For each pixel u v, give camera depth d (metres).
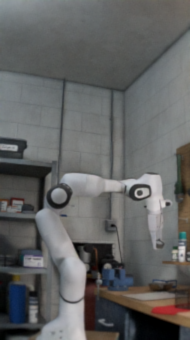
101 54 2.846
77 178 1.561
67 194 1.478
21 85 3.163
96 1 2.172
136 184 1.618
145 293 1.751
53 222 1.480
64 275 1.376
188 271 2.104
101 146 3.306
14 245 2.816
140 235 2.857
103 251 2.932
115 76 3.224
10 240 2.815
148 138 2.916
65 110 3.261
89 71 3.142
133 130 3.225
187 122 2.367
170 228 2.428
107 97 3.454
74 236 3.015
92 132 3.307
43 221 1.476
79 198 3.111
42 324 2.305
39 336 1.431
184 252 2.070
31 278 2.800
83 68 3.089
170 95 2.627
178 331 1.650
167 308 1.276
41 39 2.632
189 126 2.338
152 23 2.390
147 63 2.964
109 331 1.741
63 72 3.168
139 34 2.538
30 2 2.178
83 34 2.563
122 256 3.126
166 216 2.501
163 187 2.592
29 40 2.643
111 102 3.457
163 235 2.507
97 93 3.425
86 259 2.669
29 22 2.406
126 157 3.314
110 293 1.783
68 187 1.539
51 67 3.077
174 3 2.147
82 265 1.394
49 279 2.398
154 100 2.877
